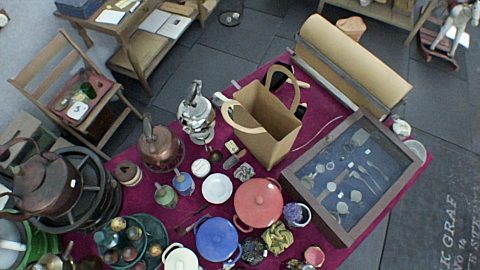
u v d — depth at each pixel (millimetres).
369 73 918
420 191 1709
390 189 834
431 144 1886
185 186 862
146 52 1981
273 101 837
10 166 1321
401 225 1600
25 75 1196
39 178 580
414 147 1028
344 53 962
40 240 722
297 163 875
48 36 1492
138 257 673
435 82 2188
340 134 932
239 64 2230
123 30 1444
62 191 611
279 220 892
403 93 861
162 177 959
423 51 2256
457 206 1653
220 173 969
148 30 2128
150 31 2123
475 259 1470
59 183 614
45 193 593
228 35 2401
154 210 901
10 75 1340
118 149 1839
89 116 1417
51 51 1284
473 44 2486
